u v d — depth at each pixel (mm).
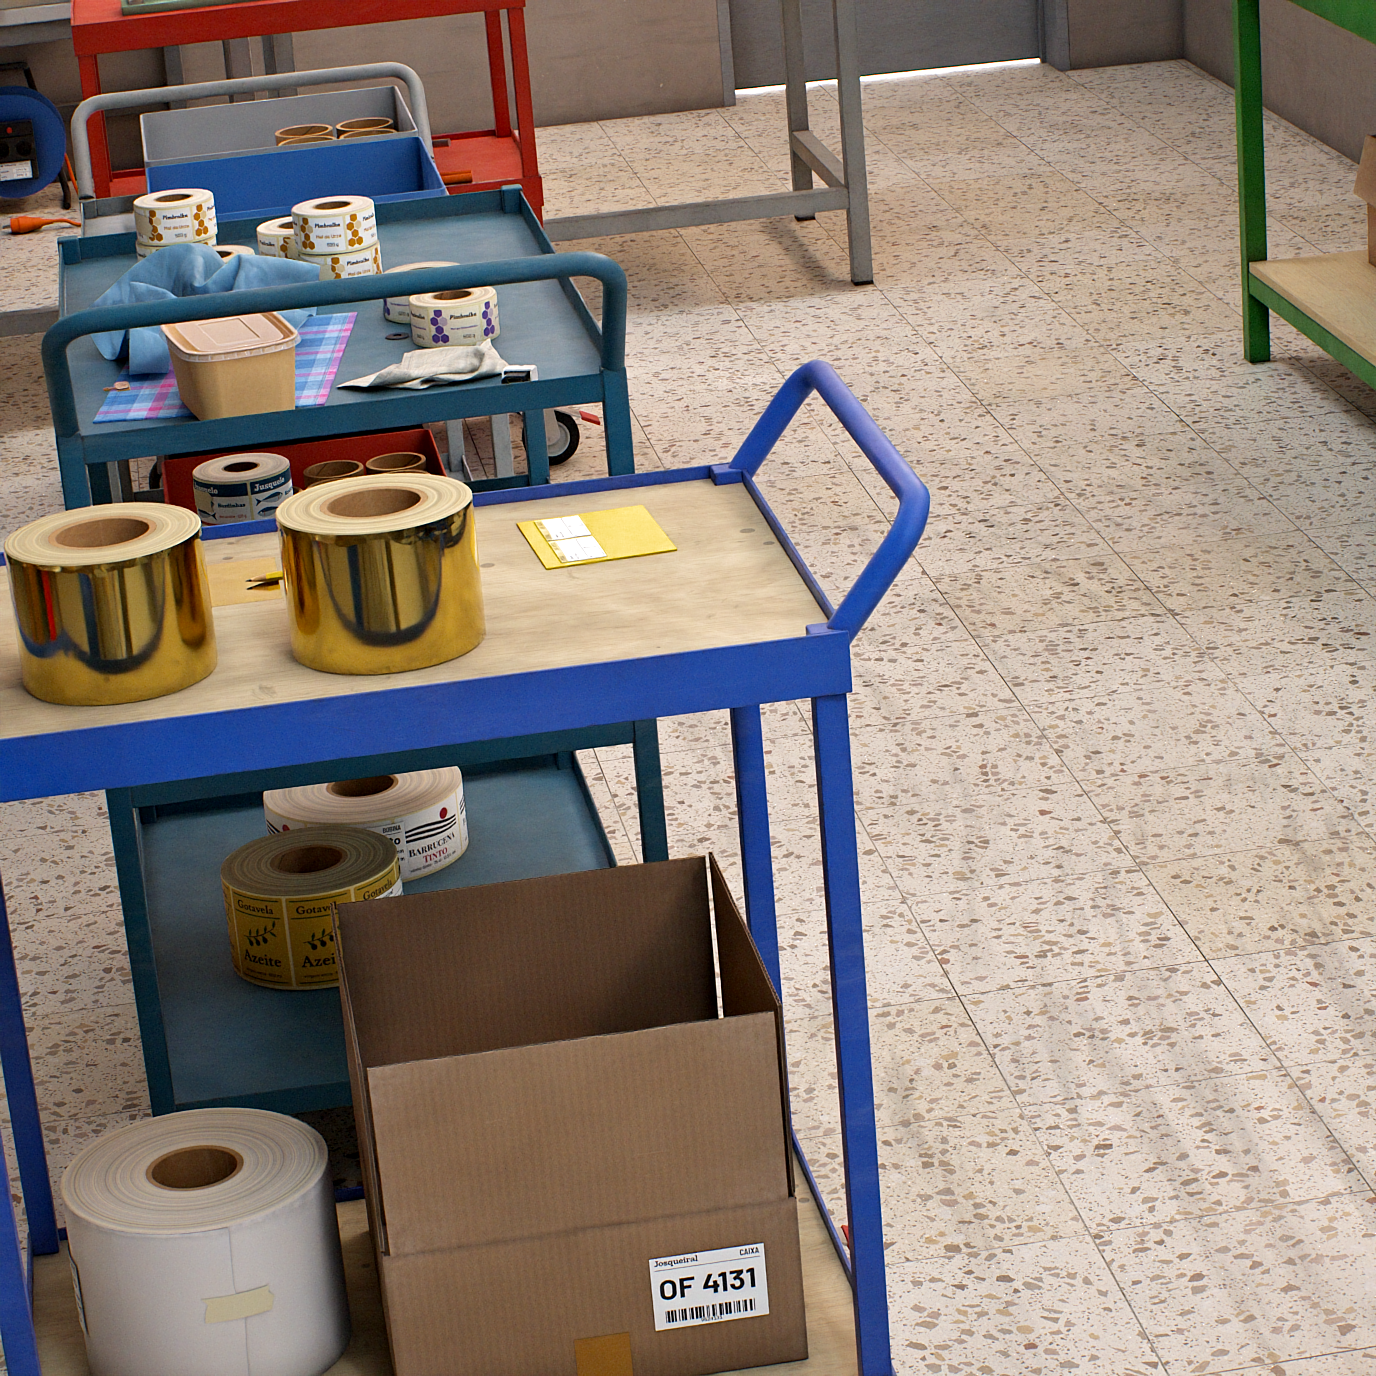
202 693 2969
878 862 4717
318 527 2958
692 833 4856
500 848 4490
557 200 8483
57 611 2938
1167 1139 3946
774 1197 3188
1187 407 6521
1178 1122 3981
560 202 8461
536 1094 3118
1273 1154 3894
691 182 8551
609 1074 3123
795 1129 4039
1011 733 5104
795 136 7979
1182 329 7012
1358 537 5777
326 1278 3277
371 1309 3392
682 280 7675
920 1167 3933
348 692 2944
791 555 3166
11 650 3108
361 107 5757
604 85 9280
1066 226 7863
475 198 4481
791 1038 4254
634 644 2998
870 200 8234
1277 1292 3624
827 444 6477
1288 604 5510
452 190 6249
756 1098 3153
